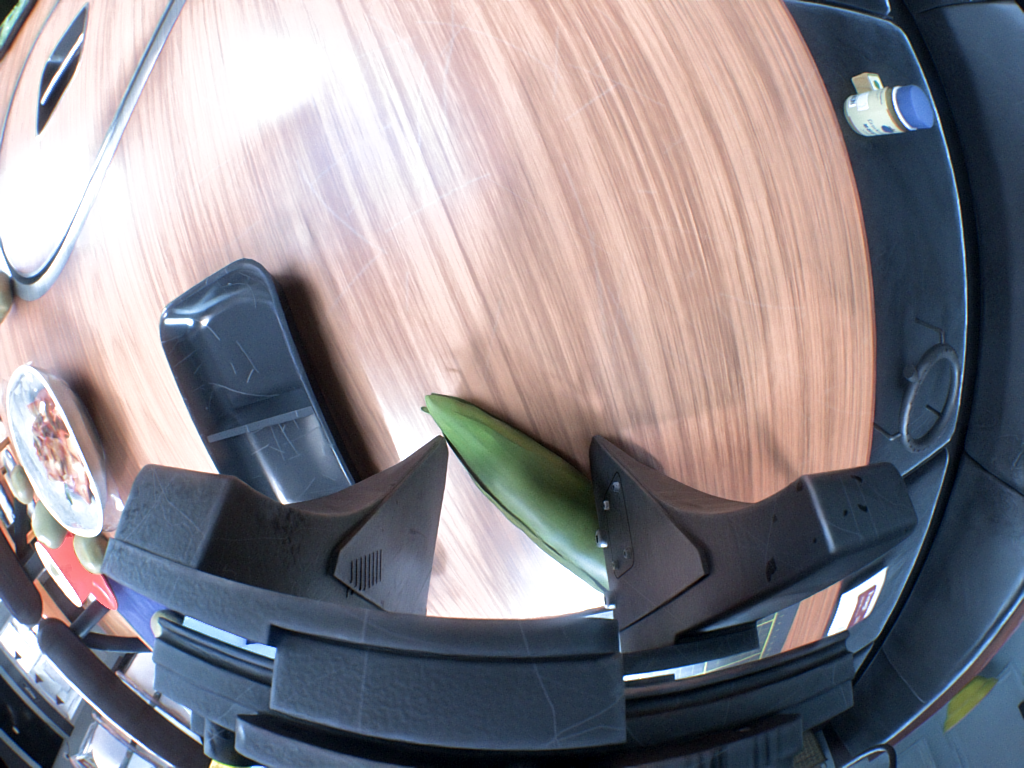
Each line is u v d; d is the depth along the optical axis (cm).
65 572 18.3
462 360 14.8
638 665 6.4
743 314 13.8
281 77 10.4
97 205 11.5
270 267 13.5
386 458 16.5
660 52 10.2
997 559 31.1
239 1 8.3
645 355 14.6
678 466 16.4
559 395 15.3
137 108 9.7
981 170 22.2
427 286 13.8
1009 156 14.3
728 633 6.7
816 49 26.5
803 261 12.9
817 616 21.9
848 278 12.9
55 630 18.9
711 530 5.8
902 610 66.4
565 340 14.5
